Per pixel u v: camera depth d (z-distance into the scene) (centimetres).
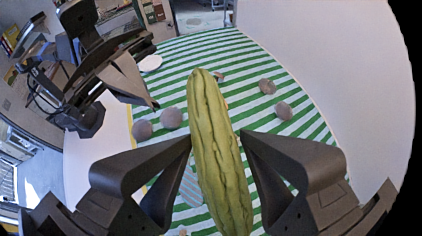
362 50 11.3
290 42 43.9
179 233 24.4
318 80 36.8
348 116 24.3
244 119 42.9
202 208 30.1
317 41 29.6
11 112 38.8
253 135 6.9
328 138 32.7
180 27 253.3
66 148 43.9
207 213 29.1
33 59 14.1
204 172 8.2
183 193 32.6
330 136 32.8
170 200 6.0
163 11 109.5
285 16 38.4
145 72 61.6
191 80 11.7
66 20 7.1
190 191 32.7
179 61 62.6
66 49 15.9
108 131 46.6
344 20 13.2
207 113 9.7
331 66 27.8
